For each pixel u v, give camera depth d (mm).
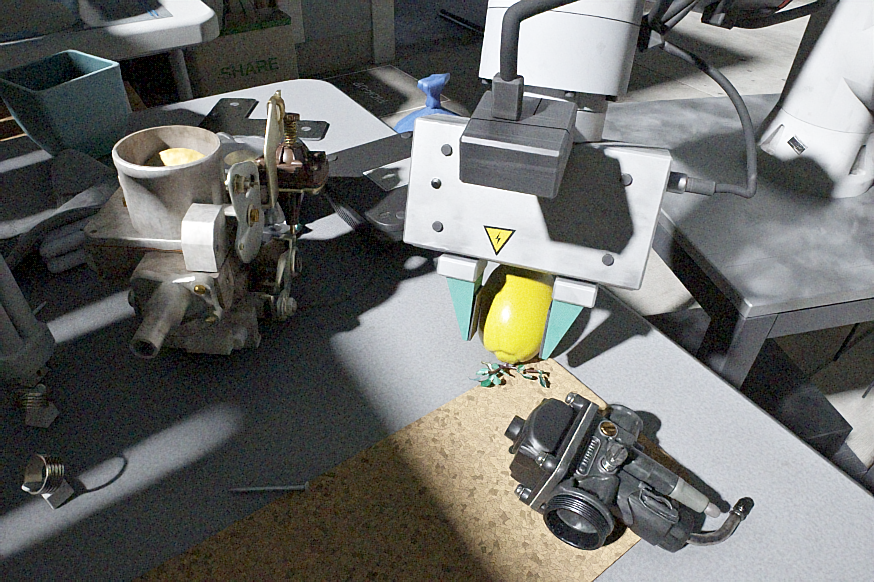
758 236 614
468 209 339
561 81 286
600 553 302
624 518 301
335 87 770
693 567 300
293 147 427
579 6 273
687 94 2741
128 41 954
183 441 352
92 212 480
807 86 649
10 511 314
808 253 593
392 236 452
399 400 380
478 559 299
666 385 394
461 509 320
